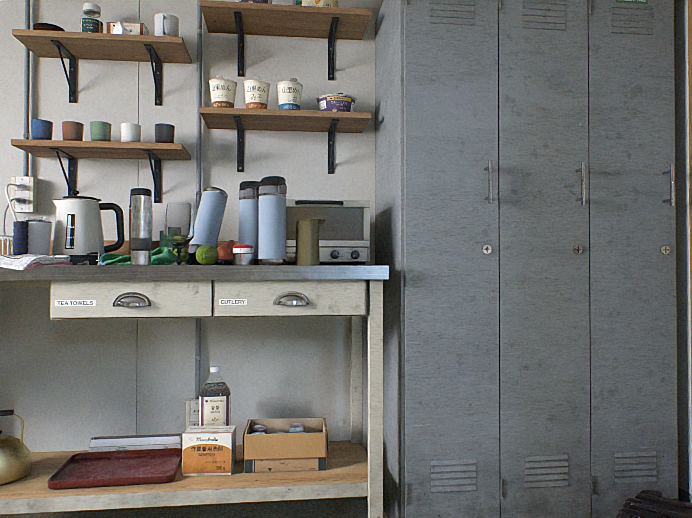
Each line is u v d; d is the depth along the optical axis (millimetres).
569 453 1722
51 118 2015
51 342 2003
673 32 1786
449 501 1674
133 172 2046
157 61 2039
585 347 1734
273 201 1593
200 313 1573
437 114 1688
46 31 1825
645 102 1771
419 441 1666
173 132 1929
